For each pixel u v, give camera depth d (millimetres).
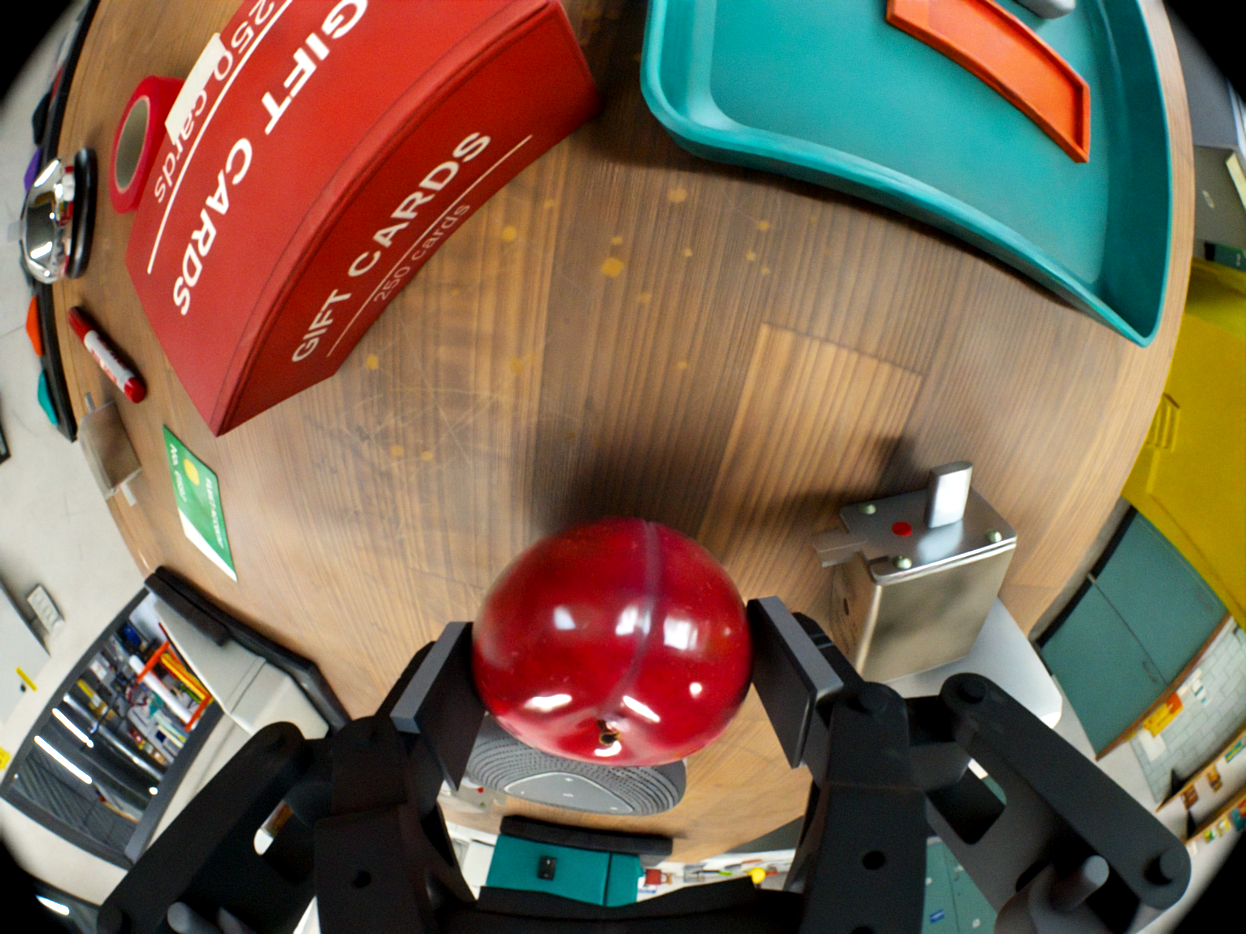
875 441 93
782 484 101
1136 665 670
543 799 158
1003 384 79
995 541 70
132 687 3301
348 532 128
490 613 74
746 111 58
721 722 68
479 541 121
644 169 70
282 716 173
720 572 82
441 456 108
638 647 65
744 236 75
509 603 72
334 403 103
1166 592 612
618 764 75
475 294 86
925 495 94
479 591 132
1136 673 653
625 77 59
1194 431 325
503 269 83
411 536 124
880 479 98
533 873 245
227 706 148
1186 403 343
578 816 275
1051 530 98
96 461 103
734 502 105
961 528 79
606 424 98
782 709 68
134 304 87
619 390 94
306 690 199
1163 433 458
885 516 93
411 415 102
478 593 133
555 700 64
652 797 145
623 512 110
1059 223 51
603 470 105
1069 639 1172
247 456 118
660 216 75
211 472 125
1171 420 416
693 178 70
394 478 113
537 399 97
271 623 180
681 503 107
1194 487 343
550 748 73
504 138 52
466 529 119
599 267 81
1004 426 85
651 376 92
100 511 760
